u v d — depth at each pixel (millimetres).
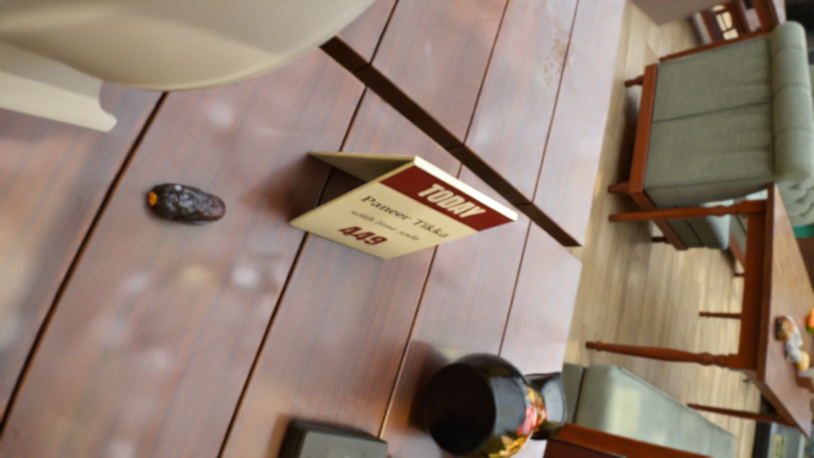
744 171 1861
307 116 376
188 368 305
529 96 588
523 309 554
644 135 2291
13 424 236
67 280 262
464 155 521
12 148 245
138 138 304
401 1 451
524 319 555
